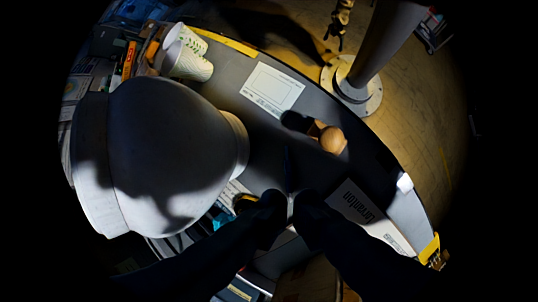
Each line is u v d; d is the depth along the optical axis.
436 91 0.518
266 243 0.064
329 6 0.835
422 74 0.583
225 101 0.265
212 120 0.132
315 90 0.208
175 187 0.077
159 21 0.469
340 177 0.203
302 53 1.002
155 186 0.064
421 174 0.676
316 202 0.084
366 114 0.839
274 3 1.023
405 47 0.614
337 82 0.813
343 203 0.191
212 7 1.334
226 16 1.242
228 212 0.283
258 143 0.246
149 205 0.059
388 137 0.818
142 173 0.057
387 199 0.171
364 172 0.188
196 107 0.112
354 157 0.193
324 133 0.141
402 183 0.159
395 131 0.790
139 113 0.060
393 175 0.168
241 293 0.211
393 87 0.758
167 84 0.092
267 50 1.102
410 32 0.134
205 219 0.297
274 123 0.234
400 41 0.199
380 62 0.378
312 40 0.958
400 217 0.156
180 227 0.089
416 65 0.599
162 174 0.069
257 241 0.063
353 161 0.194
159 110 0.073
